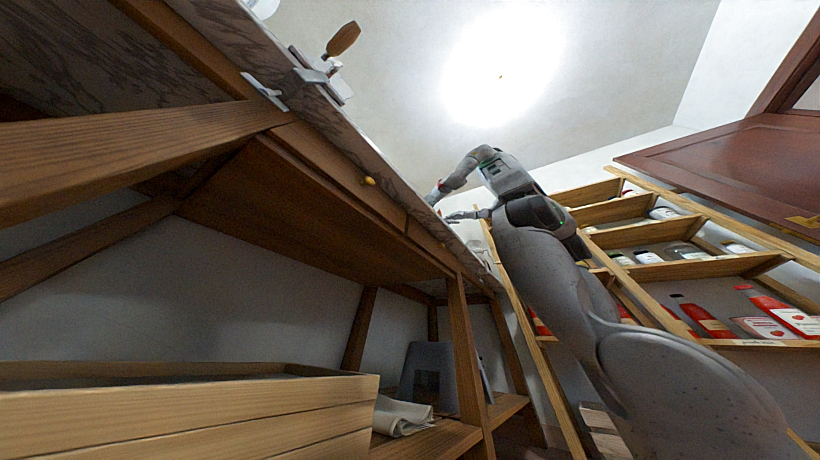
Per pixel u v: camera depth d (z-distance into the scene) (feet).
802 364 2.264
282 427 0.755
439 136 6.661
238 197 1.482
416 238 2.008
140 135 0.609
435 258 2.286
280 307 2.257
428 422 1.537
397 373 3.258
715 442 0.415
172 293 1.637
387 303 3.838
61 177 0.459
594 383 0.636
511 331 3.905
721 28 4.072
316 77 1.129
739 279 2.977
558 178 6.550
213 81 1.007
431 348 2.432
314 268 2.849
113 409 0.507
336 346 2.600
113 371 1.003
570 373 3.092
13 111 1.319
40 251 1.161
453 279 2.654
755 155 3.555
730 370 0.482
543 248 0.941
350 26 0.994
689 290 3.144
